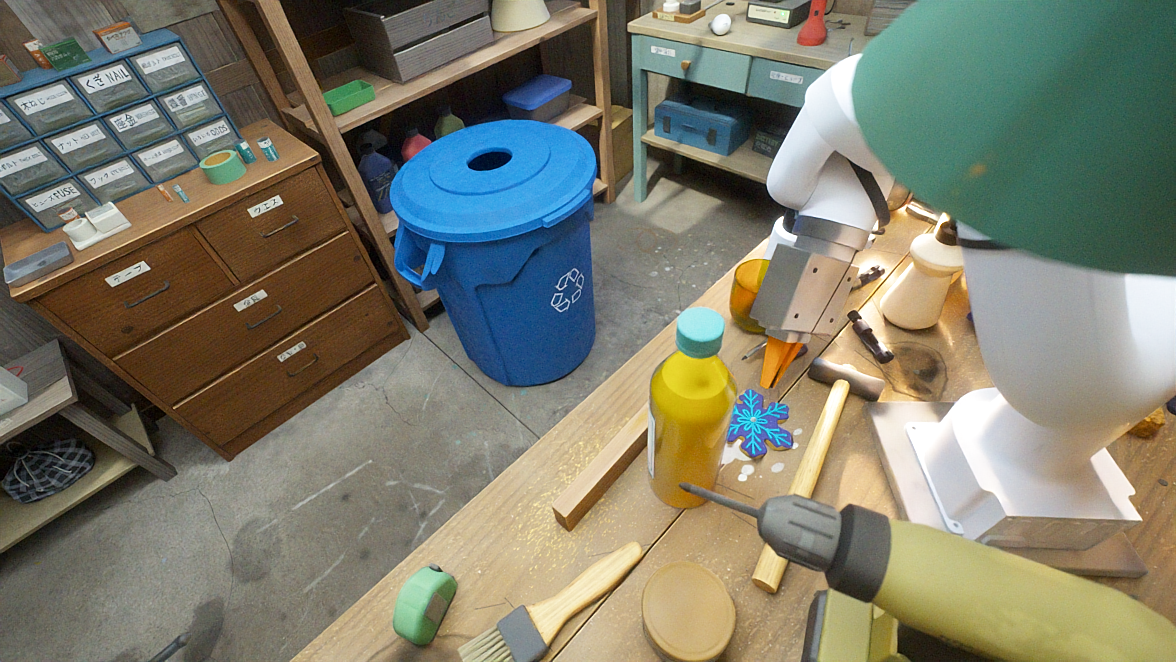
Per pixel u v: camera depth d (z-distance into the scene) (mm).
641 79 2018
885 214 527
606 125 2177
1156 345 311
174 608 1406
